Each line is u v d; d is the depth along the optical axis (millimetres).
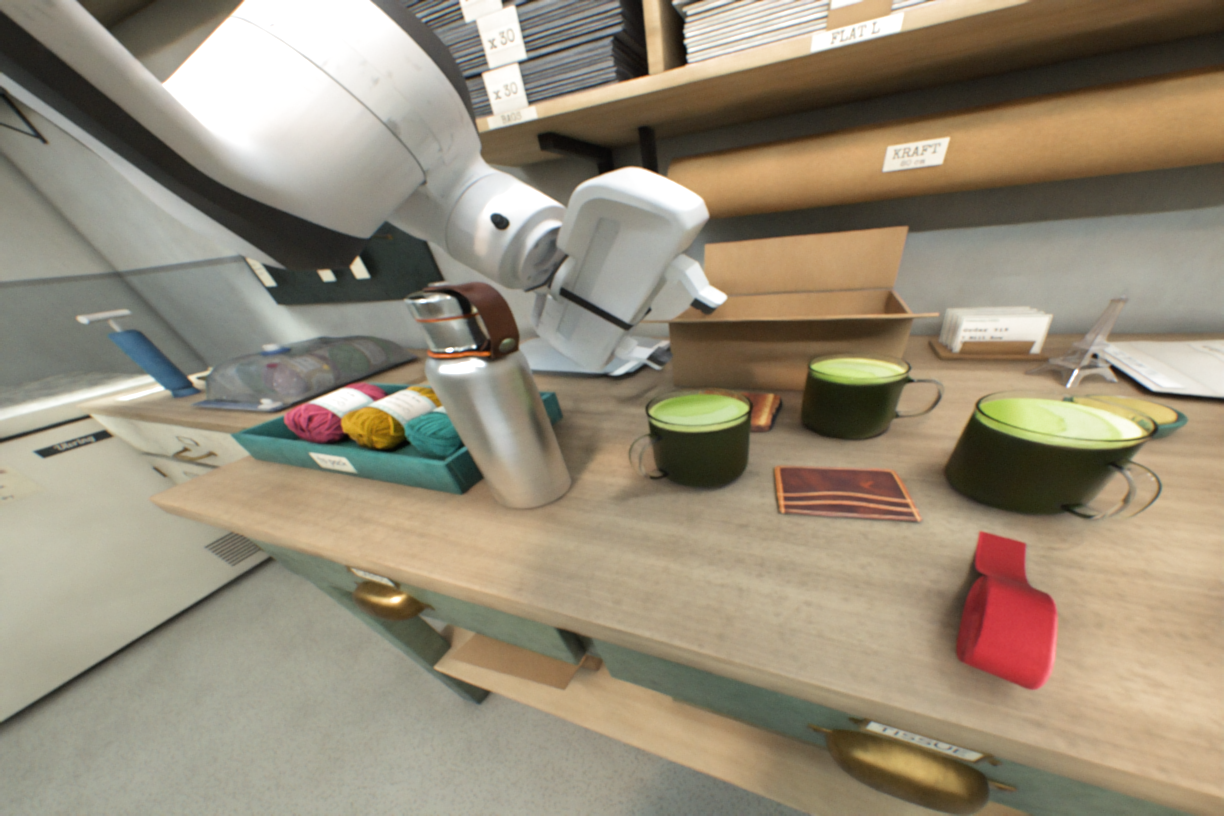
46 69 117
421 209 283
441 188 266
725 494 356
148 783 865
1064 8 335
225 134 176
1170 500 297
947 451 383
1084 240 585
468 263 307
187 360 1683
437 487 402
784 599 253
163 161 154
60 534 1032
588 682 735
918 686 200
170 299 1489
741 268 651
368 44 185
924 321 723
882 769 246
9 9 105
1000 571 249
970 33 365
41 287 1343
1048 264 615
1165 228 551
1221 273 562
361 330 1250
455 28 457
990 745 187
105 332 1477
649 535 318
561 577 287
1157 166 440
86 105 128
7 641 983
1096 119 413
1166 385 436
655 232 244
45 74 118
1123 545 265
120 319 1505
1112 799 212
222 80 175
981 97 526
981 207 597
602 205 241
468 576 297
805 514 322
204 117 174
